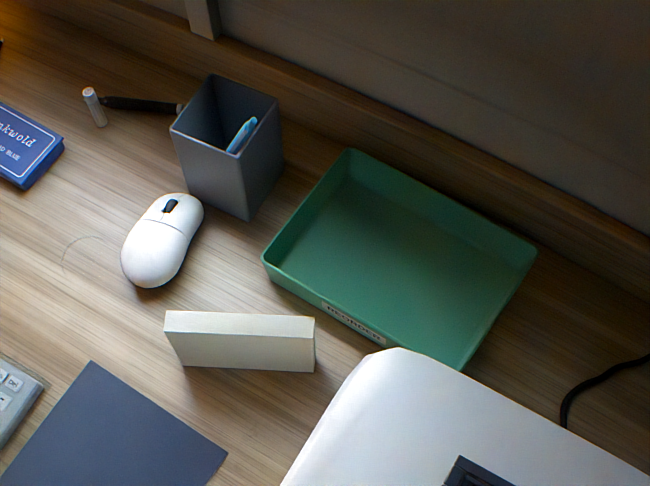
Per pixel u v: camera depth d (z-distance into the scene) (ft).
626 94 1.347
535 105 1.525
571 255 1.847
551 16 1.288
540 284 1.866
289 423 1.835
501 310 1.727
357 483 1.102
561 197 1.709
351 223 1.944
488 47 1.453
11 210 2.074
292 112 2.011
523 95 1.519
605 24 1.232
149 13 1.970
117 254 2.001
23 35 2.248
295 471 1.145
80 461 1.851
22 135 2.069
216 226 1.994
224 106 1.861
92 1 2.042
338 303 1.889
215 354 1.786
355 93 1.835
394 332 1.855
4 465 1.879
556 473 1.077
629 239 1.666
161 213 1.886
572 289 1.855
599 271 1.834
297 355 1.740
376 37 1.621
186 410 1.869
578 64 1.353
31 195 2.080
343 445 1.118
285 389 1.858
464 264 1.885
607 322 1.824
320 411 1.835
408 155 1.882
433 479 1.092
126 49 2.188
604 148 1.514
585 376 1.795
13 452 1.885
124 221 2.026
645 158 1.466
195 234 1.994
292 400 1.849
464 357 1.791
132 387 1.891
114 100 2.089
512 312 1.854
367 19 1.583
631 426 1.753
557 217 1.744
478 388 1.140
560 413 1.763
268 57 1.890
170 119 2.101
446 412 1.116
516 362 1.820
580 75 1.375
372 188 1.962
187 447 1.834
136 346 1.926
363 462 1.109
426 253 1.902
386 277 1.895
